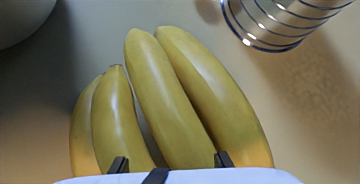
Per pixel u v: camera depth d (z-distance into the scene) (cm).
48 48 32.5
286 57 39.1
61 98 31.5
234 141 25.3
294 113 37.4
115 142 24.8
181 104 24.8
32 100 30.9
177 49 28.6
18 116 30.2
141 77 25.9
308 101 38.3
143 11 36.0
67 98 31.7
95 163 27.4
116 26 34.8
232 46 37.6
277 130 36.3
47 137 30.4
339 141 37.9
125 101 26.5
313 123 37.7
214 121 25.9
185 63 27.7
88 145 27.8
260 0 32.9
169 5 37.0
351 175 37.2
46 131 30.5
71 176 30.0
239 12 36.1
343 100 39.5
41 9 29.2
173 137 24.2
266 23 34.5
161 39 30.4
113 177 14.1
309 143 36.9
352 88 40.3
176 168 24.3
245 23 36.2
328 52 40.8
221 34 37.7
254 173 13.9
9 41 29.0
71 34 33.4
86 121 28.4
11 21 27.2
